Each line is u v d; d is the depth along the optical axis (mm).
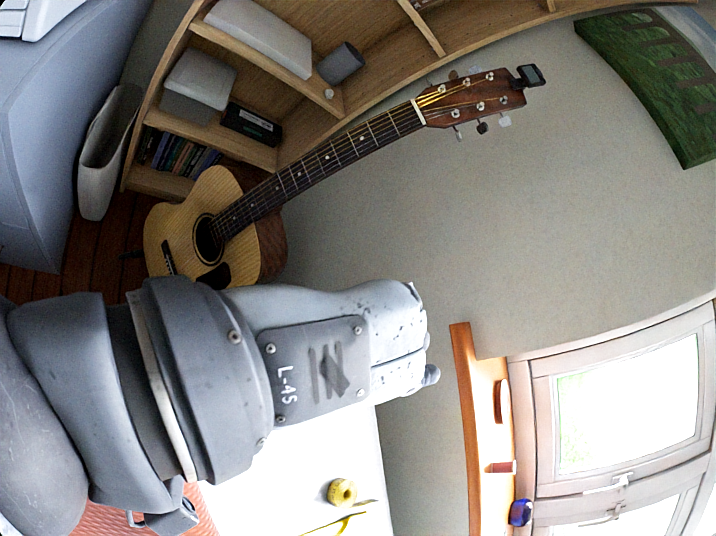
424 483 415
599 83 297
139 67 486
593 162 319
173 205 531
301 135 765
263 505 188
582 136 330
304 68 509
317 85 579
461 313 442
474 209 452
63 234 440
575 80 330
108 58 282
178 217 530
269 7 453
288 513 203
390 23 563
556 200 360
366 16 534
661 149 228
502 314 398
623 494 301
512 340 380
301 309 85
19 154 110
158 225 567
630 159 273
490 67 450
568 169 348
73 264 497
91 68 227
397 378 104
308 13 500
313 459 258
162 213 552
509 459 494
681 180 205
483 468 340
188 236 528
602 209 309
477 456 337
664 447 284
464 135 479
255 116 724
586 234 325
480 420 368
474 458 336
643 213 260
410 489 429
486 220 436
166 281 57
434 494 397
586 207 327
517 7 356
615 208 294
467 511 347
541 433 535
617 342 460
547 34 357
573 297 329
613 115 287
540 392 567
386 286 108
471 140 469
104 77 328
